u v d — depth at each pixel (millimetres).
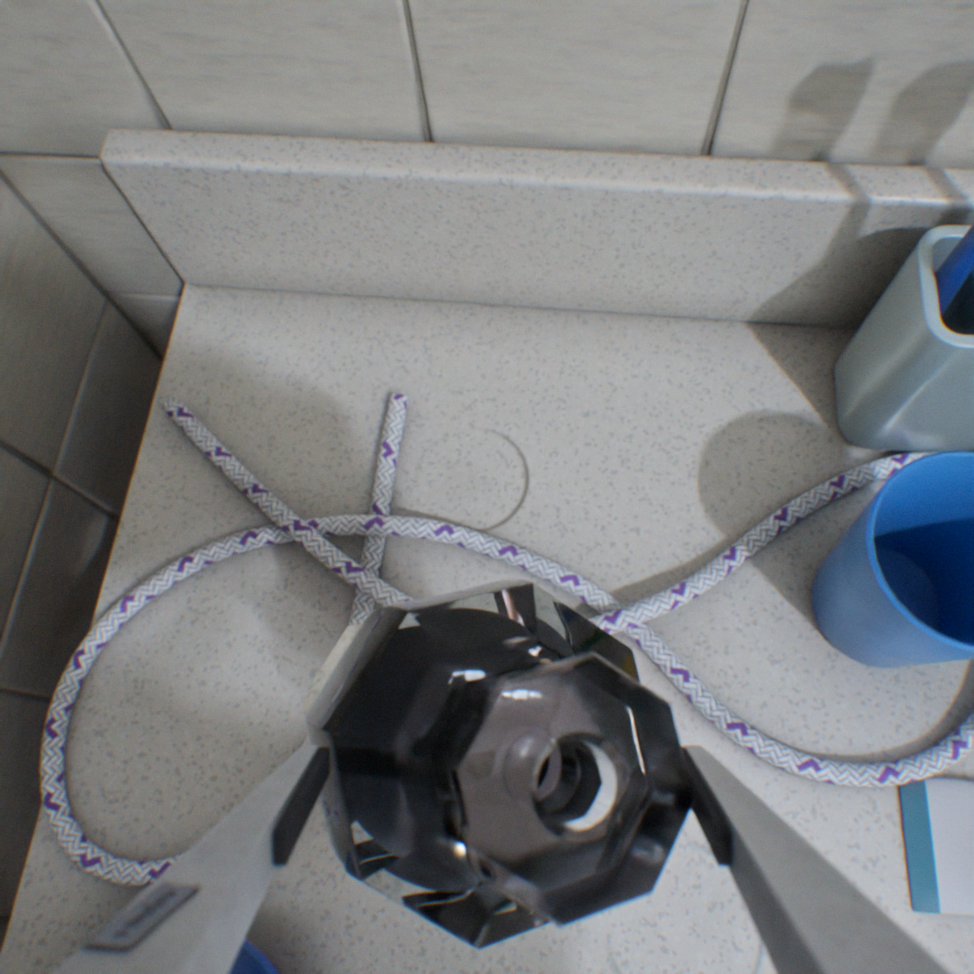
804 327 391
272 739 340
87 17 295
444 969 308
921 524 323
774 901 103
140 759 340
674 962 304
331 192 337
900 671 335
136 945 93
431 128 327
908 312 298
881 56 274
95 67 316
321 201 343
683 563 355
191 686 349
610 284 376
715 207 320
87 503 470
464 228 349
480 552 355
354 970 309
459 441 381
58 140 358
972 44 266
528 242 354
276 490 377
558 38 281
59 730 339
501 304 402
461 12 276
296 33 291
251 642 354
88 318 456
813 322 386
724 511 362
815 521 358
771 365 385
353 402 390
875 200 308
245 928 110
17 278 396
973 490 291
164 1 285
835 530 356
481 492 371
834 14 261
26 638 426
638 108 306
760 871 109
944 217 311
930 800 315
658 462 372
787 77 285
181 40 300
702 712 328
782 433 373
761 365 385
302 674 348
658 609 333
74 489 460
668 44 279
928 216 312
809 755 321
